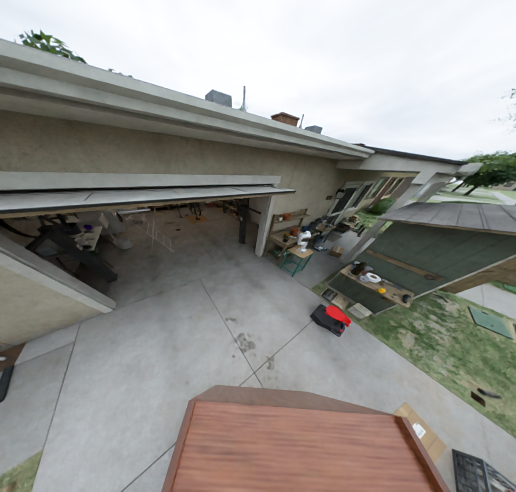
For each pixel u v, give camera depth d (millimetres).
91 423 1115
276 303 2189
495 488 891
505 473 1014
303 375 1440
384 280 1780
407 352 1686
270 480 439
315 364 1527
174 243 3646
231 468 454
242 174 1664
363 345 1719
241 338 1719
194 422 530
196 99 694
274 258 3015
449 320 2079
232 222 5201
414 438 506
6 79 455
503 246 1070
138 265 2814
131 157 1064
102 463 971
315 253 3561
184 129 889
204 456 470
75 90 529
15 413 1139
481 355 1694
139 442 1051
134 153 1059
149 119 724
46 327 1592
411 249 1492
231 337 1724
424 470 468
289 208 2676
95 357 1484
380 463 475
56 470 941
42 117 773
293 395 957
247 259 3183
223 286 2440
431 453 1069
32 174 862
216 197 1196
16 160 815
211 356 1543
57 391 1257
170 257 3104
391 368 1529
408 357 1636
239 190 1530
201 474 442
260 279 2638
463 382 1464
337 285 2435
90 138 905
